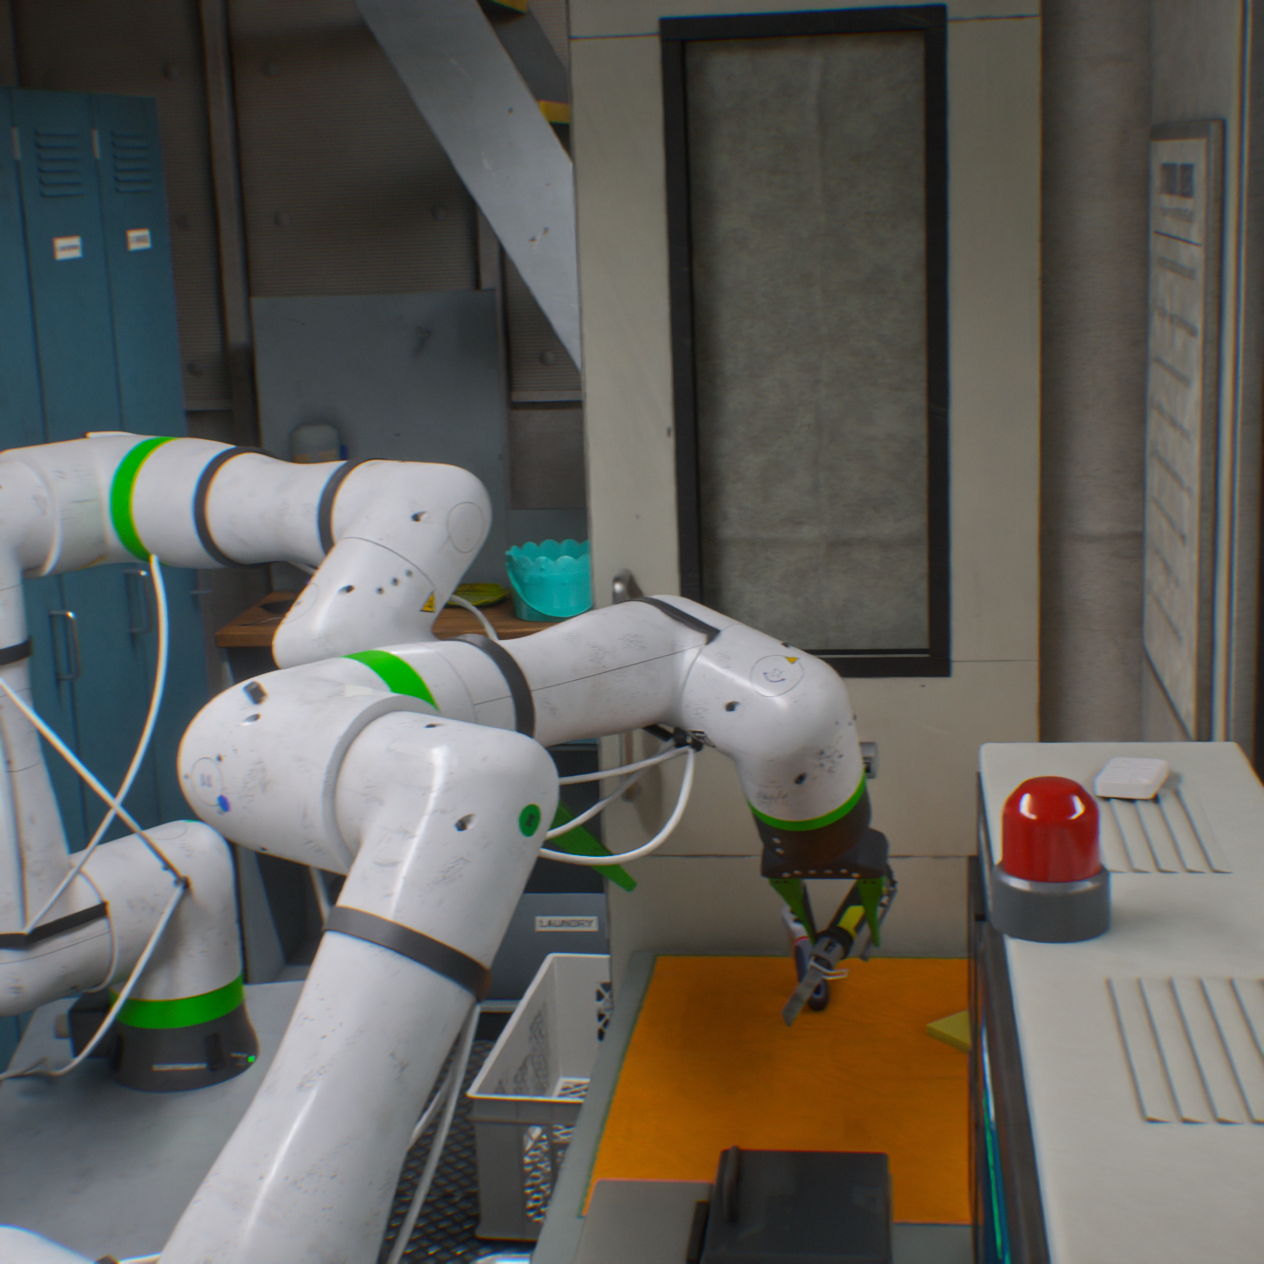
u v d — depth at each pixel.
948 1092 1.915
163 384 3.578
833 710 1.626
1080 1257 0.836
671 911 2.311
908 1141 1.823
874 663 2.215
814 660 1.653
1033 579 2.177
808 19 2.075
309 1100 1.203
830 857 1.738
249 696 1.369
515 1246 3.280
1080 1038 1.041
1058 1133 0.942
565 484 4.410
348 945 1.237
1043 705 2.254
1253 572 1.575
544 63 4.138
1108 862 1.285
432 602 1.706
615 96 2.118
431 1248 3.285
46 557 1.937
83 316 3.228
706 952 2.278
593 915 3.977
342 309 4.110
